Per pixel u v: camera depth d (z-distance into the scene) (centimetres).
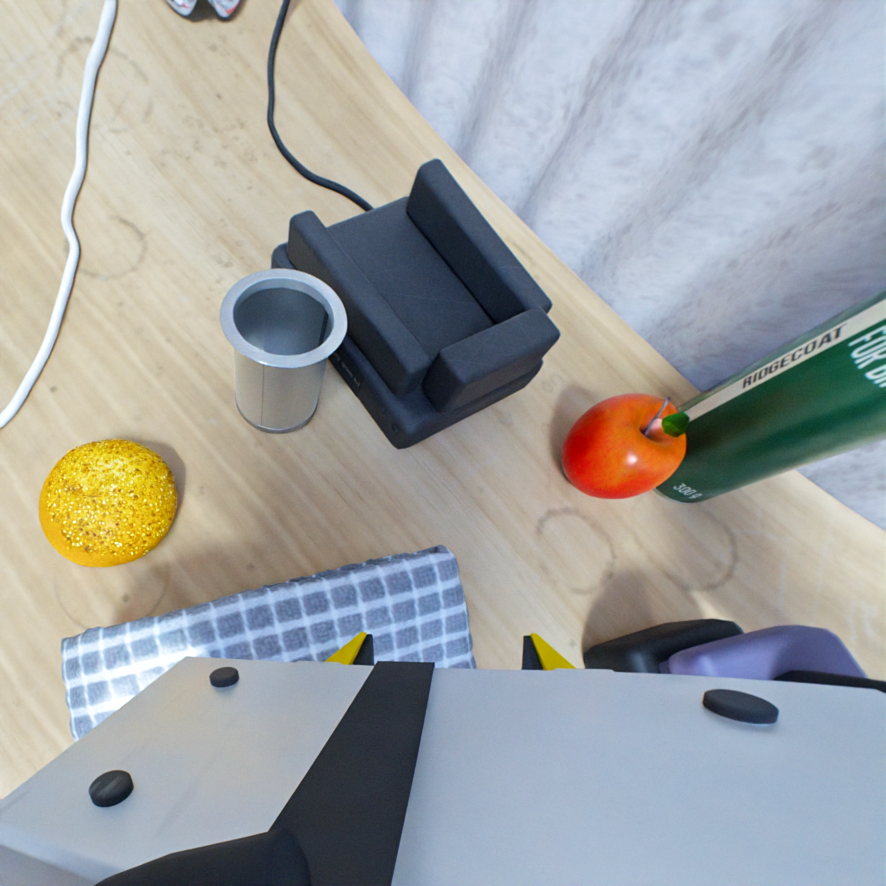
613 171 27.4
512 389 25.6
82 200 28.2
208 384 25.9
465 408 24.2
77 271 27.0
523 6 27.2
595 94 26.5
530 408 27.5
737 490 27.5
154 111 30.2
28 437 24.3
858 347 18.4
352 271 21.7
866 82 21.7
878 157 22.5
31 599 22.5
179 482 24.4
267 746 6.3
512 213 31.0
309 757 5.9
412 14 32.0
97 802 5.3
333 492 25.0
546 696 6.4
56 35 30.5
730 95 24.0
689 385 29.0
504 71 28.5
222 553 23.8
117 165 29.0
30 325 25.9
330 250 21.9
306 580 16.4
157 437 24.9
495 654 23.8
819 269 23.9
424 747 5.7
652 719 5.5
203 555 23.7
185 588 23.3
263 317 22.0
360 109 31.9
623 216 28.5
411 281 25.1
